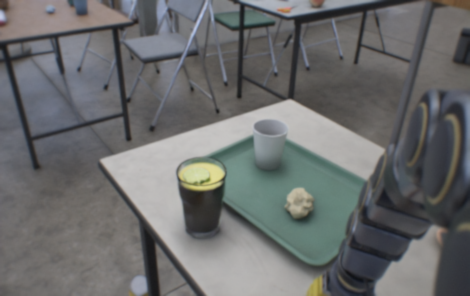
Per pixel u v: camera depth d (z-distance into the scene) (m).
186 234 0.740
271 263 0.687
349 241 0.392
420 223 0.306
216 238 0.733
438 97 0.190
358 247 0.393
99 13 2.038
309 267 0.681
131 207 0.812
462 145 0.135
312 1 2.232
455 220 0.125
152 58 2.284
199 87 2.774
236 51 3.451
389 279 0.664
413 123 0.202
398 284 0.656
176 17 3.485
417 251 0.718
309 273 0.671
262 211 0.793
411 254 0.712
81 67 3.212
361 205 0.351
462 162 0.132
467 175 0.130
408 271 0.679
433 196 0.149
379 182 0.295
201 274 0.663
